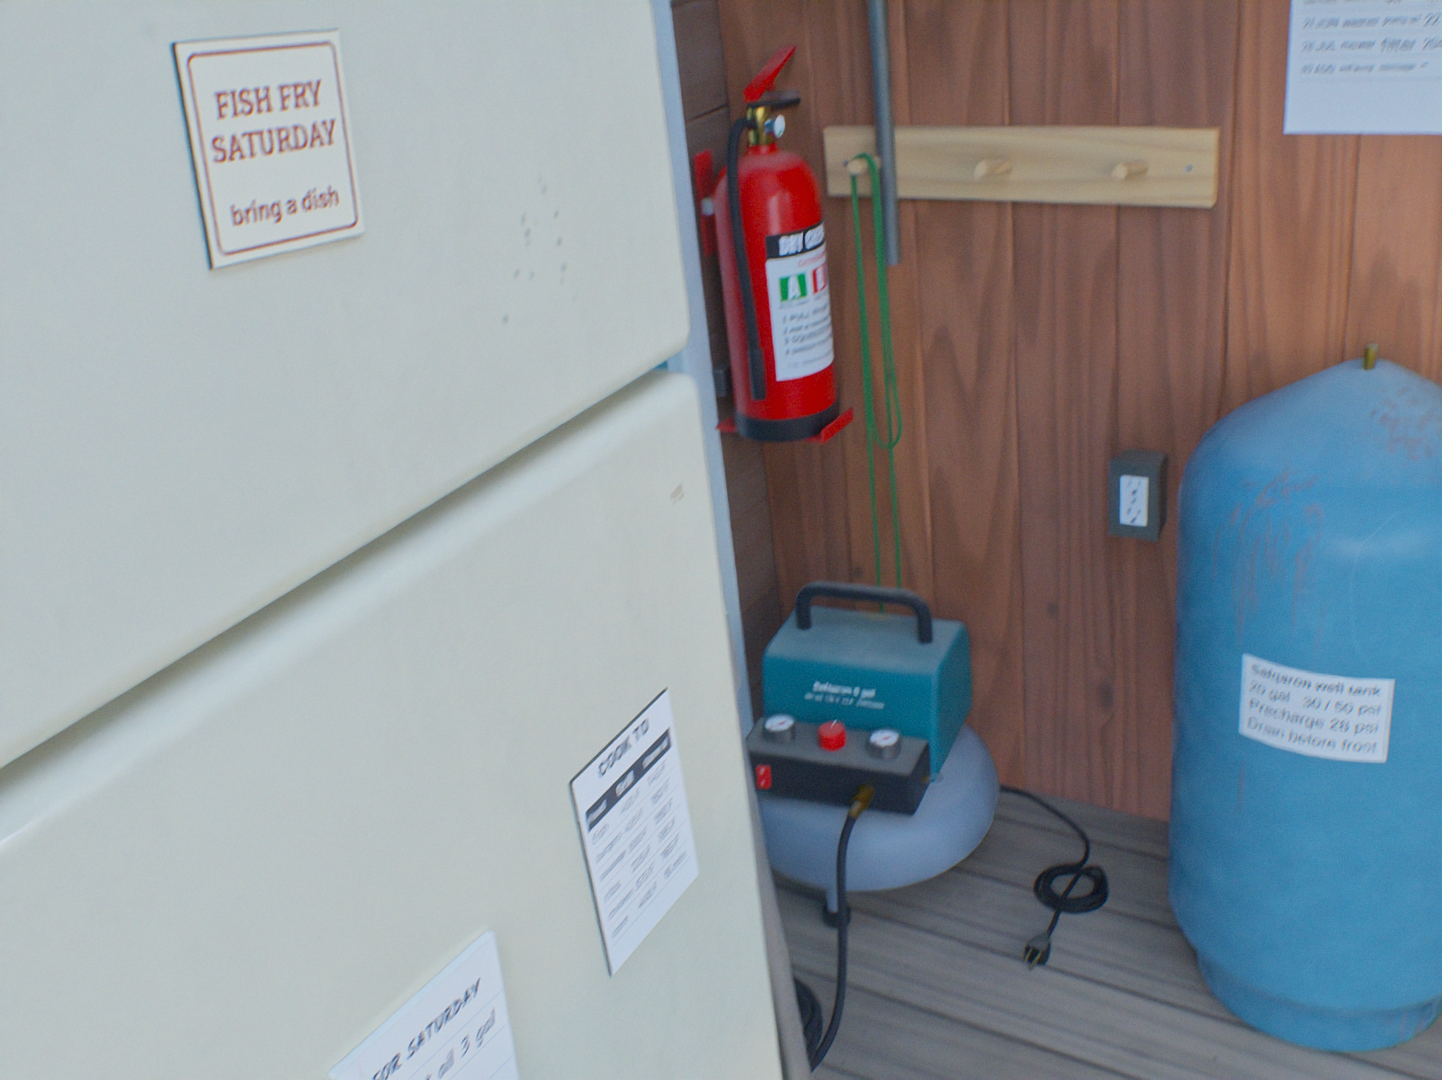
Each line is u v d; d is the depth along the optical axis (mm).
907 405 2168
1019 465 2114
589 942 793
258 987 593
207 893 564
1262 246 1813
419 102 599
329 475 586
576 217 695
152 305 506
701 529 830
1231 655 1638
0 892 489
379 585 623
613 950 810
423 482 633
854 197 1978
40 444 478
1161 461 1966
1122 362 1969
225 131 518
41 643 489
